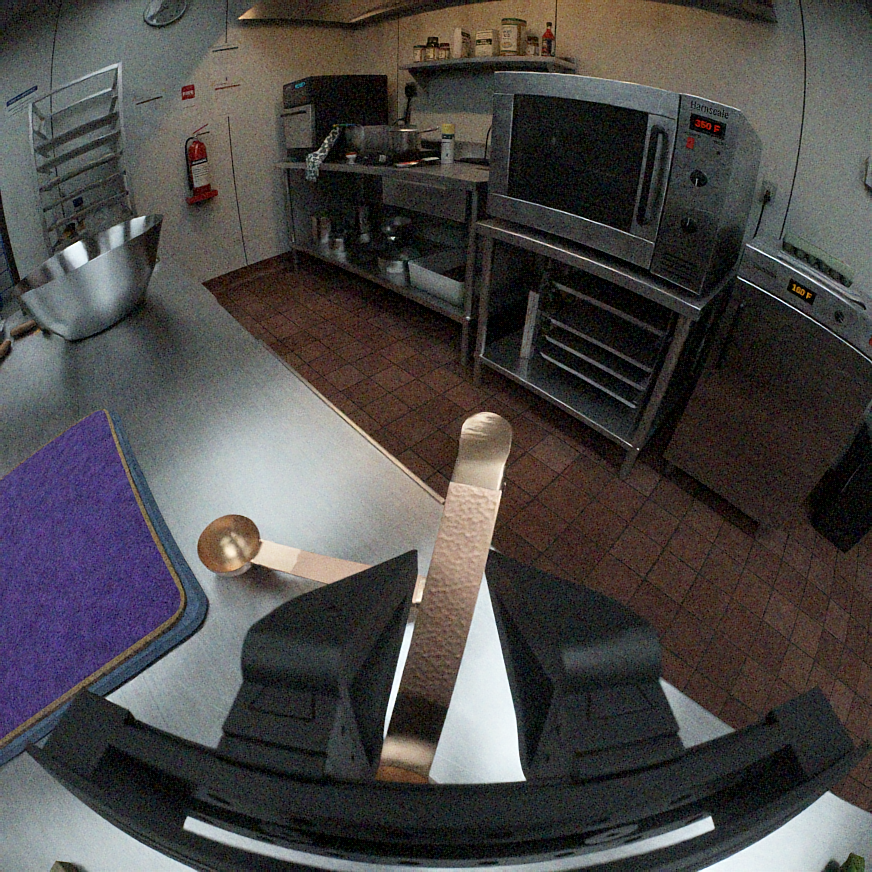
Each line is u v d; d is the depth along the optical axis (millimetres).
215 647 196
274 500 278
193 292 554
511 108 1049
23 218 1288
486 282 1535
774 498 1091
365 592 94
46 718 124
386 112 2211
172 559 233
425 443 1610
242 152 2200
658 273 1022
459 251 2203
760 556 1197
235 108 1948
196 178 2001
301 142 2102
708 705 838
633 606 1110
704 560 1212
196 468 296
